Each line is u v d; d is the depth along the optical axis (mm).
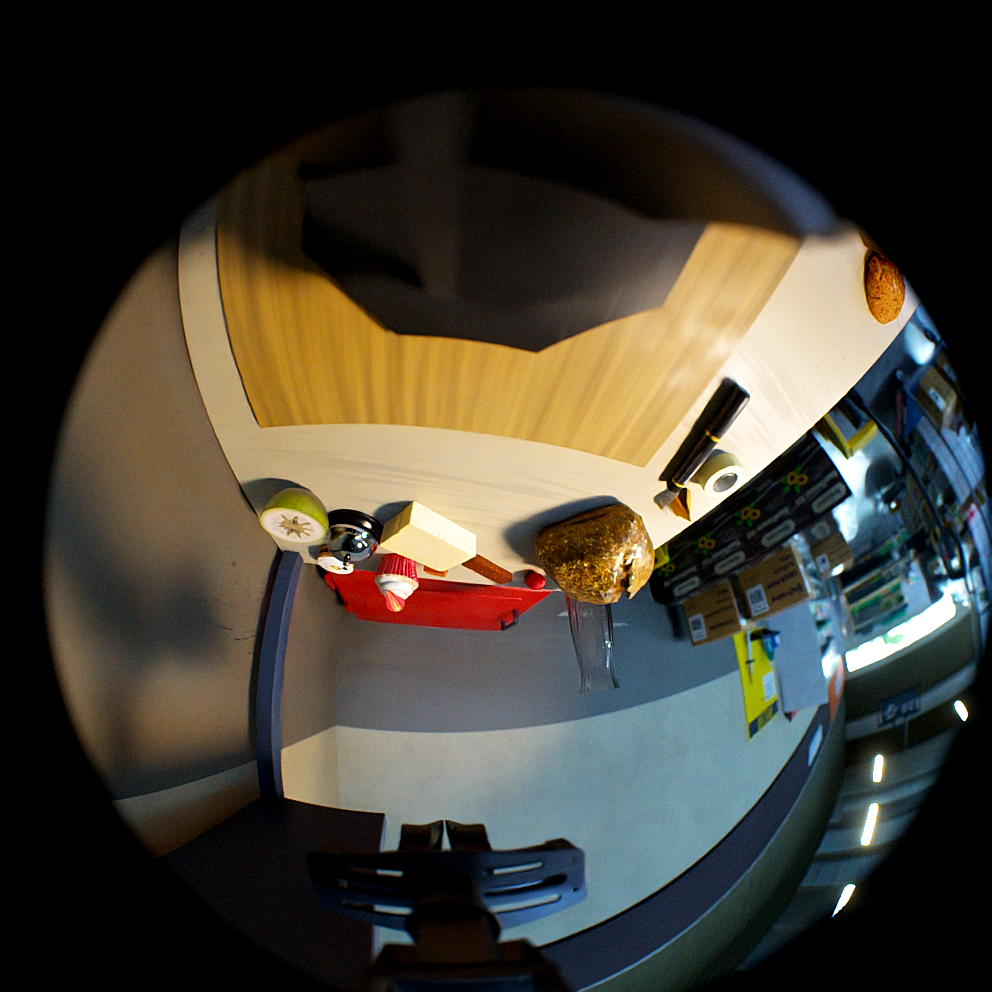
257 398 127
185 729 92
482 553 395
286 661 377
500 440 219
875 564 3041
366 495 263
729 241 51
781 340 102
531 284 55
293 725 362
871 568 3171
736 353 128
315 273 69
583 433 204
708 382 150
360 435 195
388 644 855
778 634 1662
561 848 94
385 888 61
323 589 604
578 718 969
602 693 1056
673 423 190
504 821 678
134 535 64
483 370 153
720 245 56
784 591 774
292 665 402
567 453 235
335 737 628
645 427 196
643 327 122
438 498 281
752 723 1289
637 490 283
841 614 3098
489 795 718
